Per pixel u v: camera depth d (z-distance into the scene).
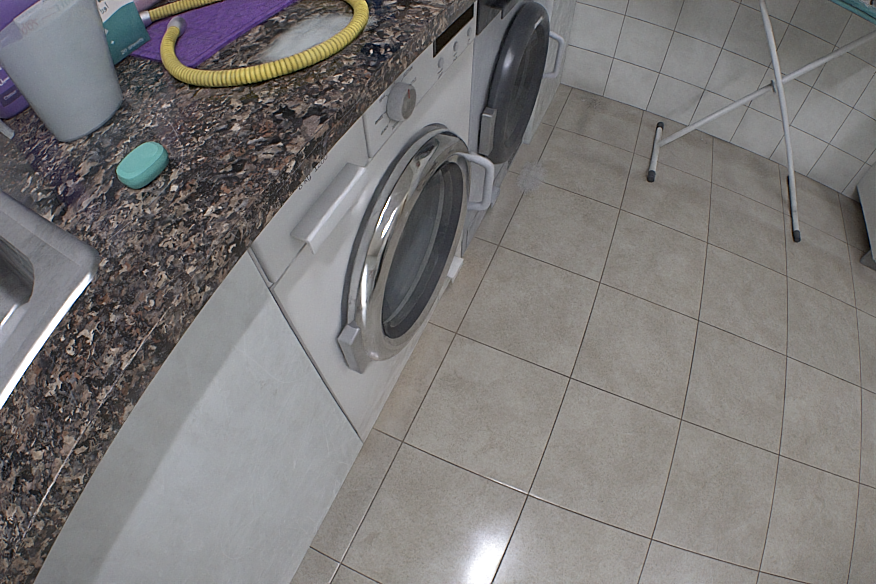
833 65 1.263
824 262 1.415
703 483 1.029
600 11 1.579
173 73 0.405
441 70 0.693
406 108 0.582
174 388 0.354
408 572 0.936
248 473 0.528
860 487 0.976
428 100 0.703
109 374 0.244
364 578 0.926
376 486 1.044
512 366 1.214
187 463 0.399
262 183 0.328
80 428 0.224
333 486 0.891
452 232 1.009
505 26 0.930
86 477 0.231
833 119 1.416
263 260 0.451
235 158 0.344
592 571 0.930
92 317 0.265
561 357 1.228
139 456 0.329
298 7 0.498
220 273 0.311
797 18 1.216
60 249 0.293
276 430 0.567
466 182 0.929
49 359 0.247
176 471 0.385
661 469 1.056
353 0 0.471
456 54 0.724
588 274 1.373
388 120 0.594
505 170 1.540
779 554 0.909
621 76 1.767
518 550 0.963
